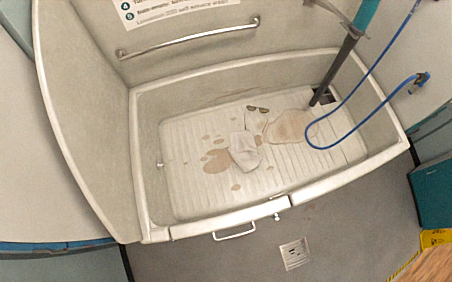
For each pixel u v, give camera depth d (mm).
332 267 1196
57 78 331
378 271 1108
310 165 1042
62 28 335
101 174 478
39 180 265
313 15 725
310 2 645
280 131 1127
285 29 790
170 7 551
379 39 740
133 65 740
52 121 316
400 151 708
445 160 890
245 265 1255
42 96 314
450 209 786
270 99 1219
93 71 527
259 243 1325
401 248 1160
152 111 1022
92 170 436
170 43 641
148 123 957
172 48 735
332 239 1299
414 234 1191
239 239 1342
